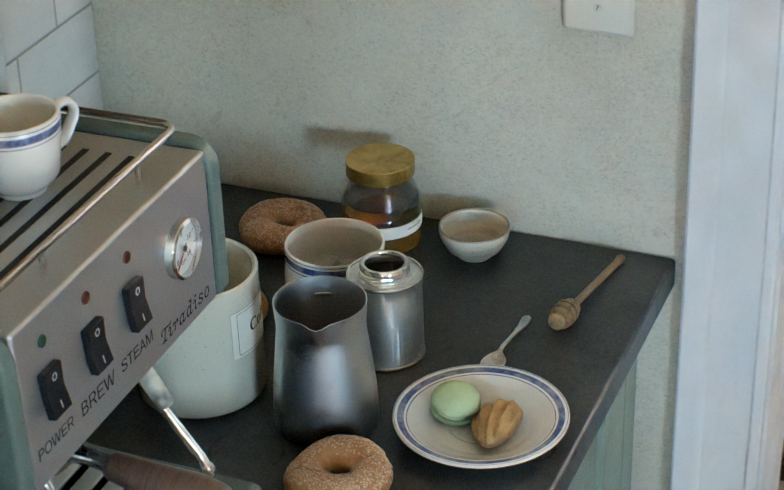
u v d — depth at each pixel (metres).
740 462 1.894
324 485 1.478
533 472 1.527
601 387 1.631
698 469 1.916
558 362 1.668
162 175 1.223
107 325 1.164
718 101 1.703
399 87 1.850
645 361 1.896
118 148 1.259
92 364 1.142
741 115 1.706
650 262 1.815
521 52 1.779
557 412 1.571
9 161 1.169
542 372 1.655
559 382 1.640
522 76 1.792
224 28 1.895
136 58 1.956
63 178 1.224
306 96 1.898
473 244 1.794
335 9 1.835
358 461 1.508
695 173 1.747
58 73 1.903
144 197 1.197
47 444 1.116
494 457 1.526
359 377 1.550
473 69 1.809
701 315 1.820
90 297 1.138
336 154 1.918
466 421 1.573
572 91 1.779
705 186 1.749
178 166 1.233
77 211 1.135
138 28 1.936
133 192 1.203
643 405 1.924
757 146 1.715
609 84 1.760
